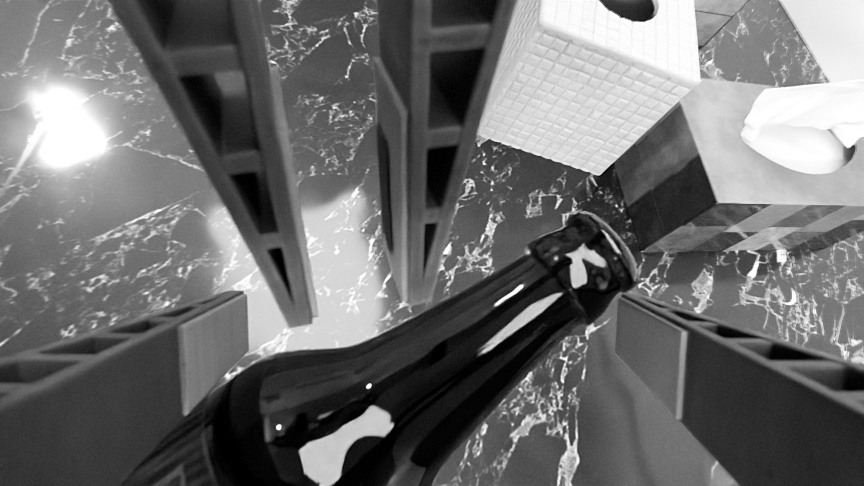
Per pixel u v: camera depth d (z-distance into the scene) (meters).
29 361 0.079
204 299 0.126
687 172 0.433
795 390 0.072
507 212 0.467
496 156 0.488
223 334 0.123
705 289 0.493
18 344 0.328
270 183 0.070
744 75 0.642
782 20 0.716
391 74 0.075
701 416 0.097
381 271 0.413
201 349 0.111
